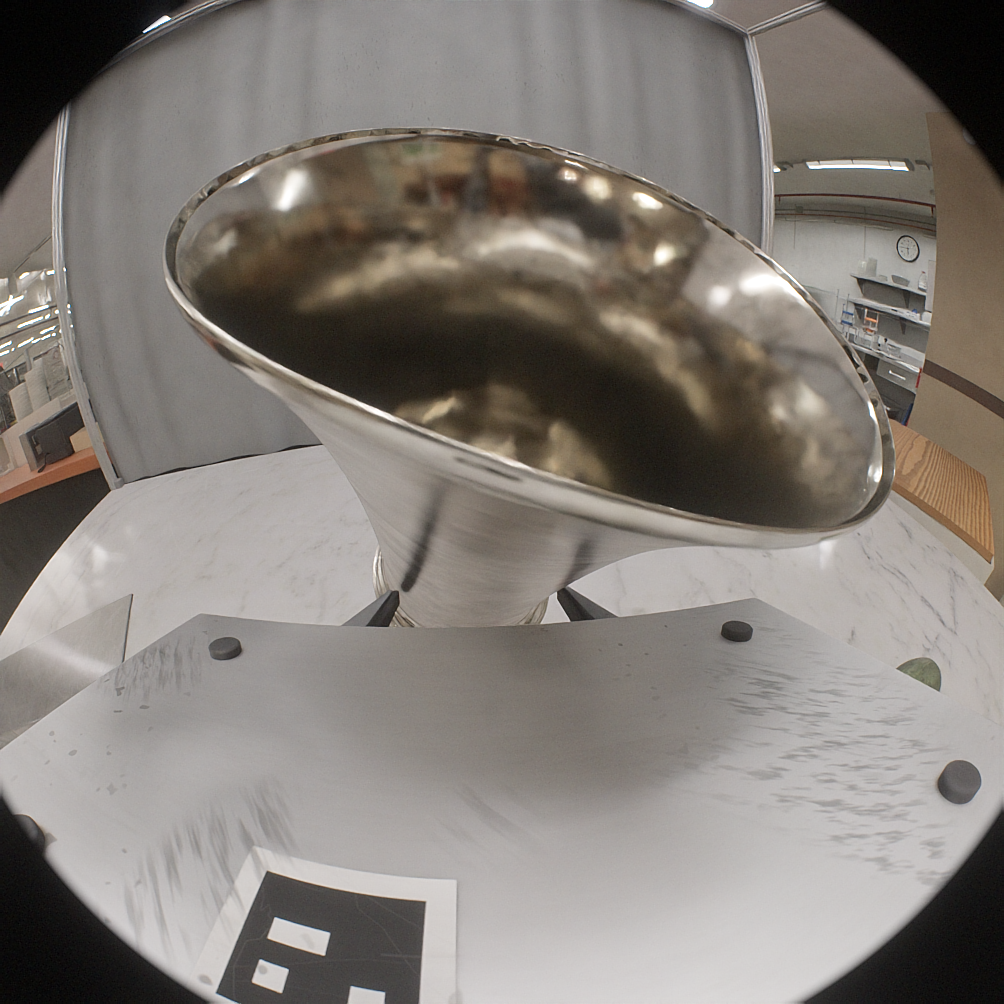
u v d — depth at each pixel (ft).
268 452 1.979
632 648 0.188
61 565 1.035
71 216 0.731
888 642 0.712
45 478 1.664
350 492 1.567
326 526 1.356
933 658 0.592
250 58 0.697
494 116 1.296
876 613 0.815
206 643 0.166
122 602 0.910
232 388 1.759
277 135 1.089
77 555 1.119
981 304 1.532
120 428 1.631
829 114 2.247
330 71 0.926
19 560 1.910
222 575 1.104
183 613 0.934
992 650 0.465
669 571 1.101
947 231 1.579
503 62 1.085
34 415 1.896
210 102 0.784
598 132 1.408
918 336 6.960
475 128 1.328
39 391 1.954
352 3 0.634
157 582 1.042
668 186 1.613
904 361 7.867
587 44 1.038
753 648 0.170
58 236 0.719
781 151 5.986
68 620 0.776
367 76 1.017
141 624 0.861
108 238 0.999
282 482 1.672
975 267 1.388
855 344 8.839
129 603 0.913
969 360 2.040
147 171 0.878
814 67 1.345
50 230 2.209
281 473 1.756
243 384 1.744
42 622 0.711
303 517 1.410
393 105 1.152
